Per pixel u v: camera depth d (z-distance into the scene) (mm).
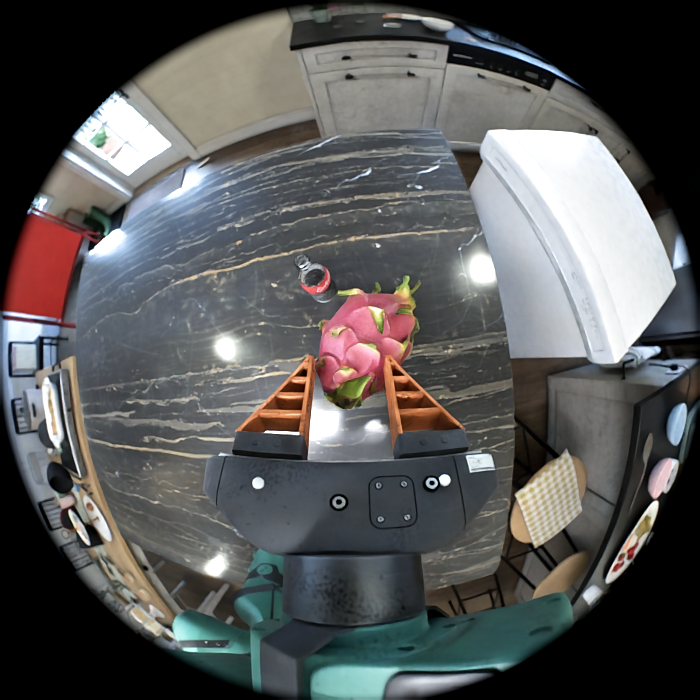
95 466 604
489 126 898
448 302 498
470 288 494
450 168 502
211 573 542
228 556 535
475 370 490
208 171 1421
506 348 484
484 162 520
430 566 483
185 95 761
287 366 526
